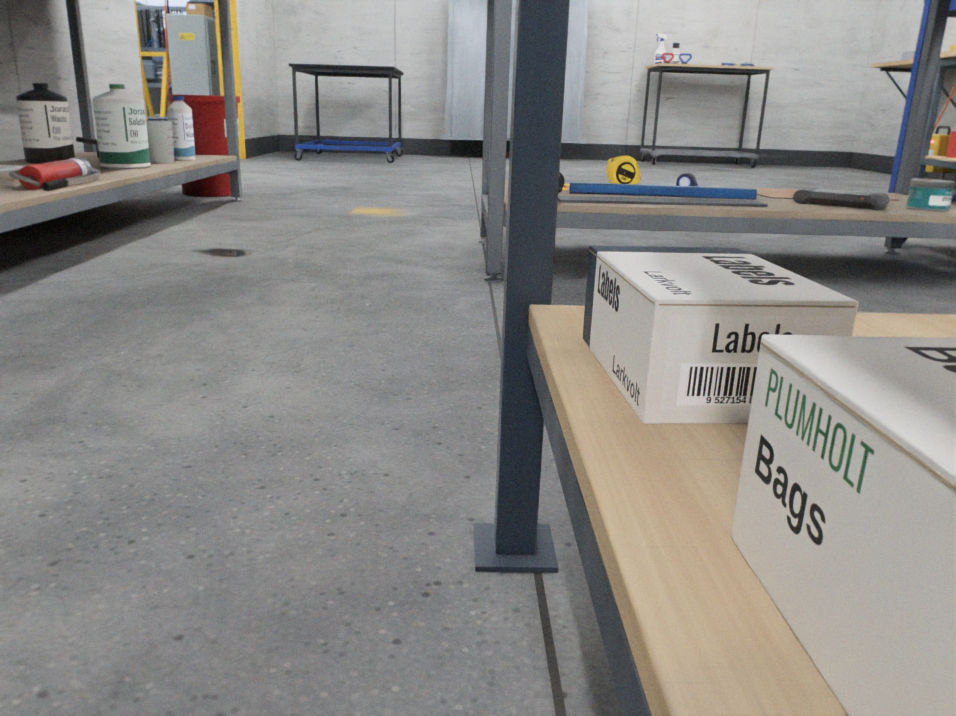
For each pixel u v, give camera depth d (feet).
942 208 6.542
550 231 2.088
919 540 0.592
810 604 0.765
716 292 1.323
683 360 1.303
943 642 0.561
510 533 2.386
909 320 2.095
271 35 22.028
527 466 2.313
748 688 0.723
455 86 21.710
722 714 0.690
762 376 0.891
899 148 8.754
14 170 7.691
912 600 0.599
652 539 0.973
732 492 1.102
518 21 1.920
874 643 0.650
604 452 1.220
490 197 6.126
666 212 6.196
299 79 22.718
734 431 1.317
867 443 0.667
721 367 1.312
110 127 8.110
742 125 23.006
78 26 10.256
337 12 22.154
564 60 1.949
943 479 0.563
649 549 0.951
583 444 1.247
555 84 1.967
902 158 8.043
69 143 8.757
